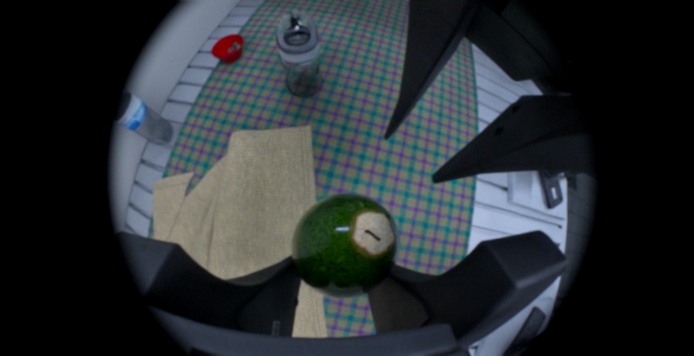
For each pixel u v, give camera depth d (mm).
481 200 325
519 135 65
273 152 298
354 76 351
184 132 290
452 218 310
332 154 312
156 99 271
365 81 351
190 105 316
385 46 380
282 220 276
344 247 55
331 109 330
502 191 335
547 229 331
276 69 338
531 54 53
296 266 71
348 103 336
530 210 335
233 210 247
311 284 66
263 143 298
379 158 319
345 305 262
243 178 264
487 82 398
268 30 360
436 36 53
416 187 315
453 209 314
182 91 308
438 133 344
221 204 239
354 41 374
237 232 246
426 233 300
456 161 108
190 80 315
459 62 398
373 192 305
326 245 57
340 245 56
